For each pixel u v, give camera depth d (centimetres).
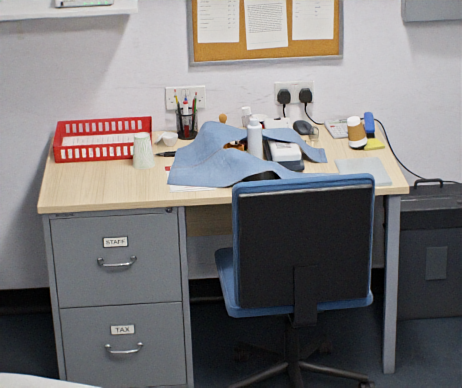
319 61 420.8
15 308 453.4
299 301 353.4
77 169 395.1
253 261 346.7
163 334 391.0
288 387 400.1
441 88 428.0
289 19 412.6
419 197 429.4
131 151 406.2
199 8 408.9
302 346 424.4
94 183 383.6
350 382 401.6
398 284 431.9
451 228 423.3
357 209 342.3
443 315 439.1
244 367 412.7
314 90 425.2
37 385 246.9
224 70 420.0
